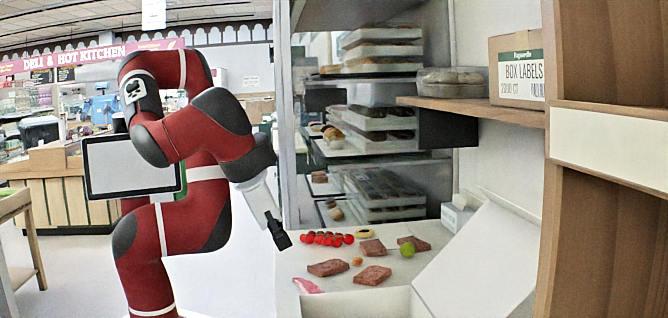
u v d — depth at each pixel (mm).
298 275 1229
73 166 4293
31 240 3025
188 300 3106
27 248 4041
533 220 728
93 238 4443
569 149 253
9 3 8201
